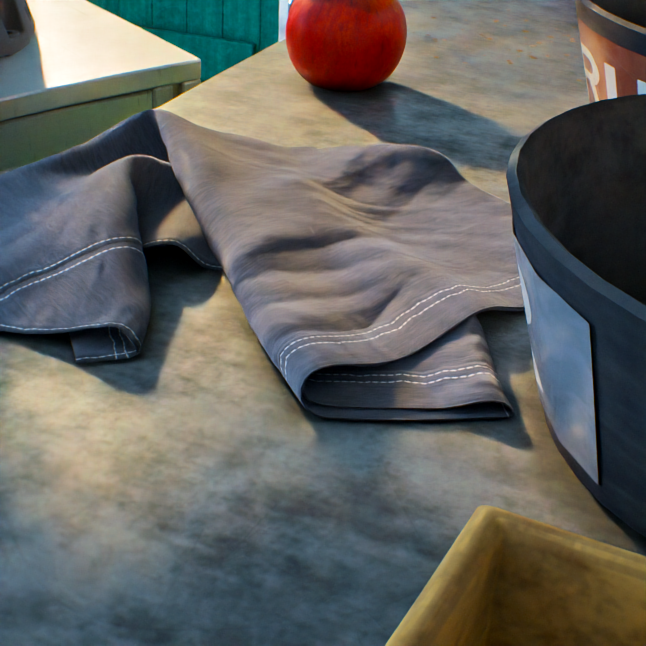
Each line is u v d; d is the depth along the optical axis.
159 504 0.318
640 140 0.413
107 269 0.410
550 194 0.374
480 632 0.226
